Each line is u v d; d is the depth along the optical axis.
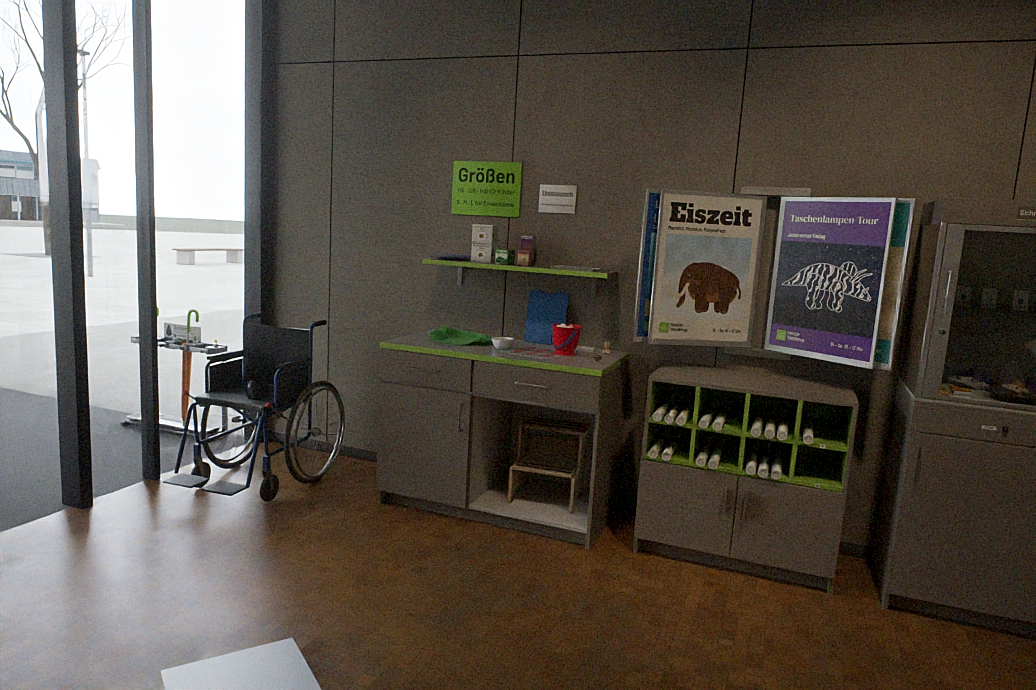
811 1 3.363
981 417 2.863
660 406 3.485
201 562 3.154
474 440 3.694
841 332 3.274
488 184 4.068
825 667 2.640
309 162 4.498
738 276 3.539
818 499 3.139
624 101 3.739
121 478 4.068
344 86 4.338
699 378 3.392
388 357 3.763
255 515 3.679
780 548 3.226
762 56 3.470
